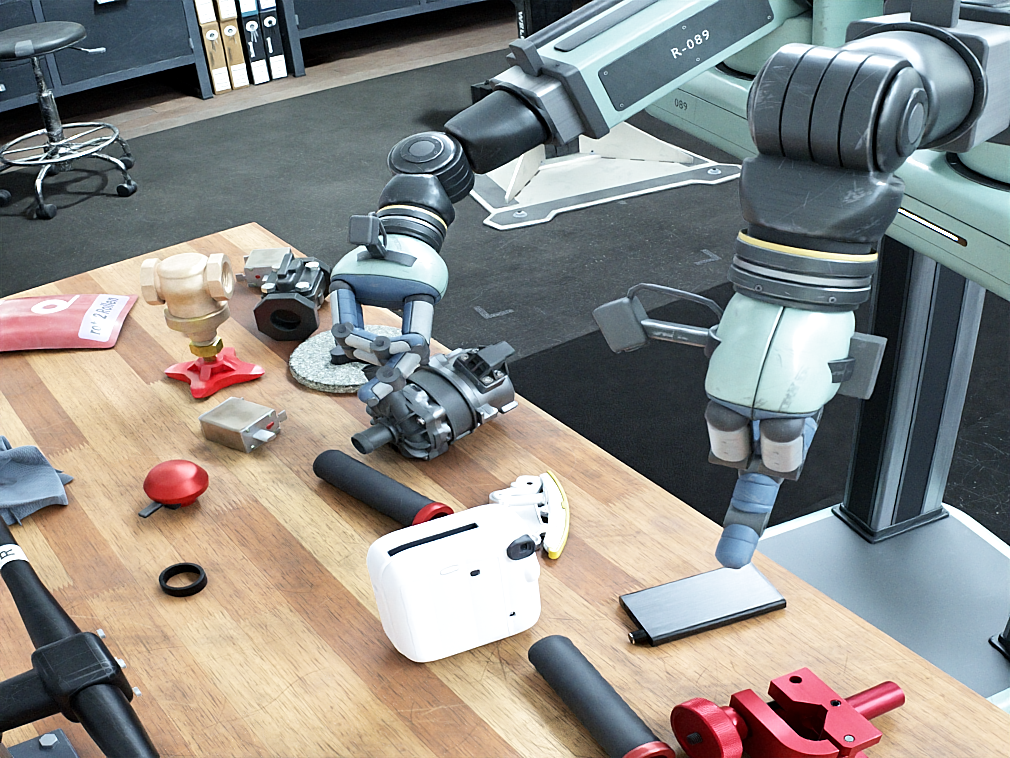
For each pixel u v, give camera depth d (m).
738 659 0.813
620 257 3.066
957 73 0.536
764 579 0.868
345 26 4.642
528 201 3.382
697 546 0.922
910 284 1.430
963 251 0.916
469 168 1.041
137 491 1.025
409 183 0.996
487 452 1.048
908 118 0.474
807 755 0.682
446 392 1.016
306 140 3.981
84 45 4.113
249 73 4.592
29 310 1.282
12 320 1.268
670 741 0.752
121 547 0.959
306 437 1.084
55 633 0.712
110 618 0.883
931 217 0.936
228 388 1.165
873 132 0.471
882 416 1.583
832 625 0.835
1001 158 0.891
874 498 1.666
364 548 0.944
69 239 3.408
